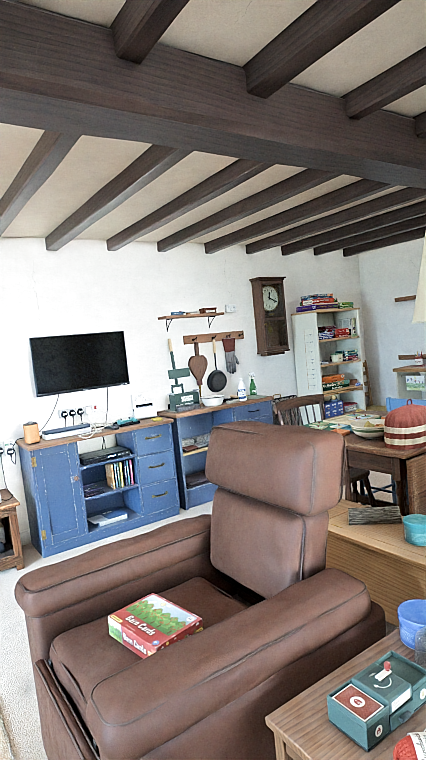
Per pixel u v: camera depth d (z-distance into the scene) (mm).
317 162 1933
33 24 1189
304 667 1218
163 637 1355
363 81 1743
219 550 1789
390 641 1272
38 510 3220
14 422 3491
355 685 1047
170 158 2049
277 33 1414
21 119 1337
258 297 4617
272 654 1167
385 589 1975
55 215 3038
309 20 1319
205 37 1400
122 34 1258
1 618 2553
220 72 1505
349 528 2180
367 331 5582
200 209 3233
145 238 3936
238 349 4611
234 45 1453
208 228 3459
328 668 1272
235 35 1405
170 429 3771
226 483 1748
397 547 1956
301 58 1396
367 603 1358
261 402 4341
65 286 3678
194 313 4328
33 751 1664
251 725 1129
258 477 1590
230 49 1471
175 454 3960
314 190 3050
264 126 1607
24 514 3542
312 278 5144
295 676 1200
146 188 2694
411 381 4767
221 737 1079
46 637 1575
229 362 4479
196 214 3350
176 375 4066
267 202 2922
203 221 3493
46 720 1397
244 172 2360
